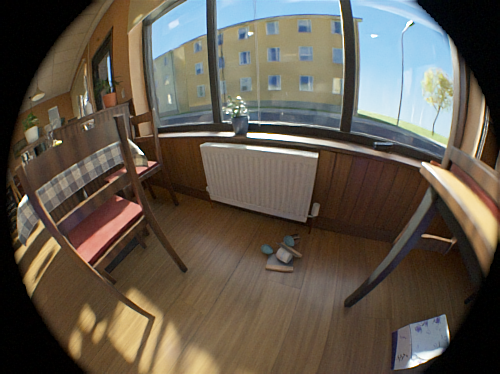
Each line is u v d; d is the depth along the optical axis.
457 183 0.154
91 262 0.340
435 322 0.224
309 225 1.080
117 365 0.247
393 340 0.330
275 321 0.578
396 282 0.602
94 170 0.509
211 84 0.993
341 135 0.847
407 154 0.688
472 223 0.077
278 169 0.843
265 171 0.882
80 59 1.201
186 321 0.563
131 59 0.926
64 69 1.097
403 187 0.667
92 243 0.396
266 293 0.708
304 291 0.697
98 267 0.353
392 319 0.434
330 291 0.673
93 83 1.329
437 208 0.202
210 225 1.148
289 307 0.633
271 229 1.096
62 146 0.194
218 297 0.691
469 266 0.070
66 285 0.489
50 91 1.319
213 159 0.989
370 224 0.881
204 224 1.157
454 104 0.149
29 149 0.328
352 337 0.437
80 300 0.459
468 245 0.087
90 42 0.897
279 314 0.606
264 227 1.116
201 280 0.772
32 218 0.202
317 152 0.817
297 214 0.946
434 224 0.627
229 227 1.127
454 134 0.176
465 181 0.150
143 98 1.254
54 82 1.165
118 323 0.454
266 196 0.971
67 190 0.380
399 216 0.754
